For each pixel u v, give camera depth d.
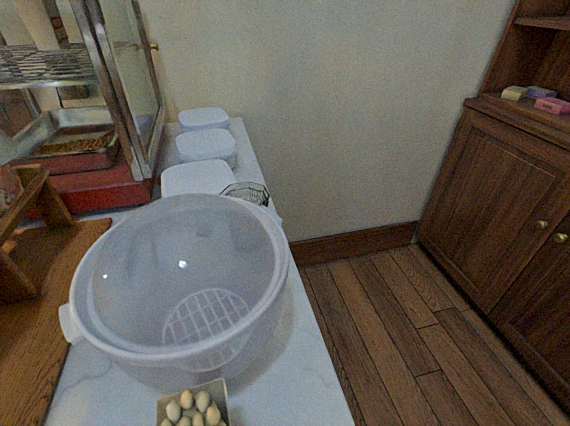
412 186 1.512
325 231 1.553
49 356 0.357
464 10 1.039
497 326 1.263
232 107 1.042
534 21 1.004
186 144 0.704
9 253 0.493
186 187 0.553
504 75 1.198
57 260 0.481
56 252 0.495
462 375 1.199
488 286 1.280
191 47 0.901
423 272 1.628
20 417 0.306
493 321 1.279
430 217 1.576
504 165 1.128
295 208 1.403
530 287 1.097
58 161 0.567
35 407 0.314
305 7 0.912
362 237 1.631
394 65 1.097
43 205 0.508
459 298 1.494
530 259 1.082
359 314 1.417
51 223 0.532
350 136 1.237
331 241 1.586
